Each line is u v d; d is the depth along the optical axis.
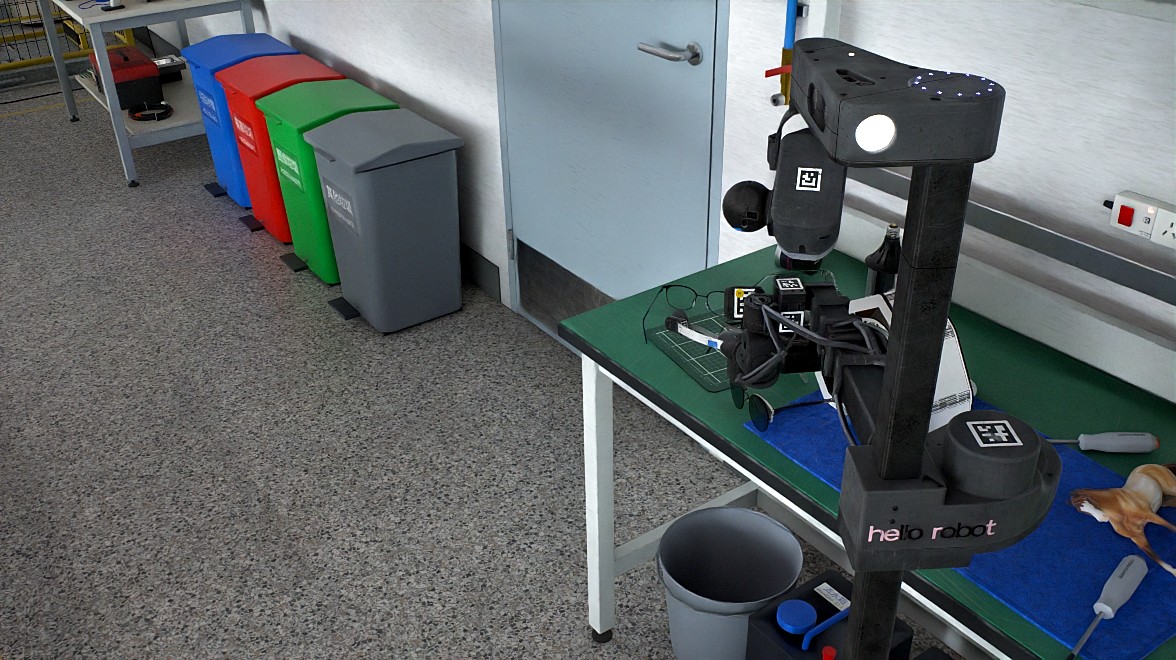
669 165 2.516
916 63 1.842
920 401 0.921
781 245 0.972
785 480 1.450
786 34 2.027
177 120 4.522
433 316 3.381
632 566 2.151
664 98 2.453
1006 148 1.746
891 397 0.924
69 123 5.232
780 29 2.084
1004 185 1.771
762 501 2.297
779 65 2.116
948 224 0.836
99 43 4.165
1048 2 1.606
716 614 1.952
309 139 3.209
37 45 5.652
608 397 1.898
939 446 1.038
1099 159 1.616
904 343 0.892
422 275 3.287
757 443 1.521
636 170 2.634
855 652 1.078
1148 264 1.603
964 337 1.765
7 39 6.343
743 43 2.182
